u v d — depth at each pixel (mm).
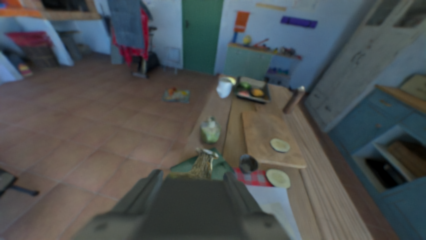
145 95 2237
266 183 435
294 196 416
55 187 1051
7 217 884
